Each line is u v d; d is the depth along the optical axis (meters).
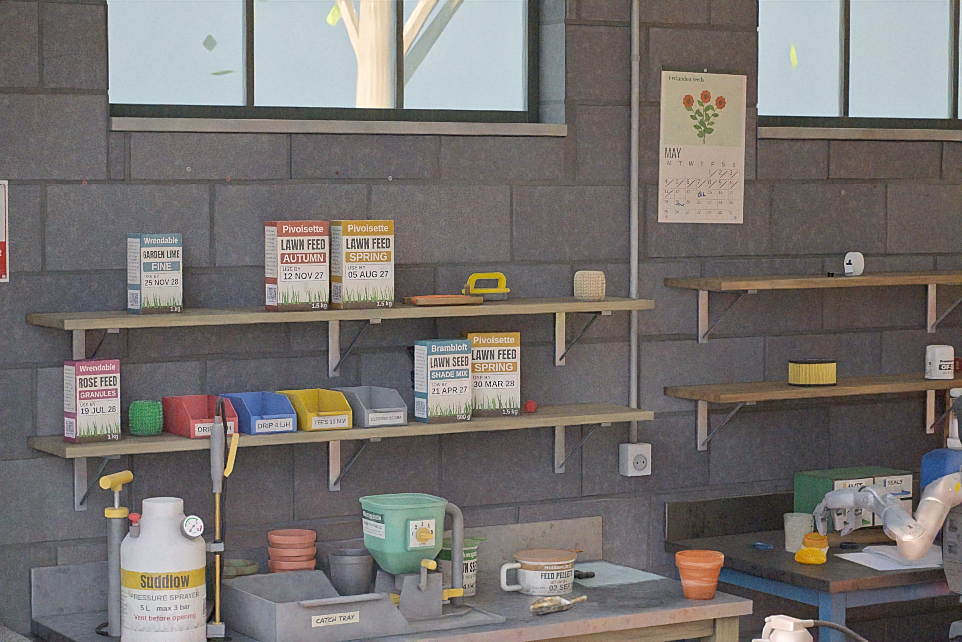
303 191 5.206
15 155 4.852
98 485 4.992
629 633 4.996
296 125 5.170
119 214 4.980
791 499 5.963
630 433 5.695
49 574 4.919
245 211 5.135
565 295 5.590
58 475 4.943
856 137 6.014
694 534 5.807
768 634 3.725
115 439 4.814
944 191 6.204
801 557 5.421
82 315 4.809
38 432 4.914
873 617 6.168
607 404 5.592
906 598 5.353
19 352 4.881
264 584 4.898
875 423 6.126
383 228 5.060
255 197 5.145
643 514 5.749
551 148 5.544
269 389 5.192
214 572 5.012
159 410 4.911
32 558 4.923
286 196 5.185
